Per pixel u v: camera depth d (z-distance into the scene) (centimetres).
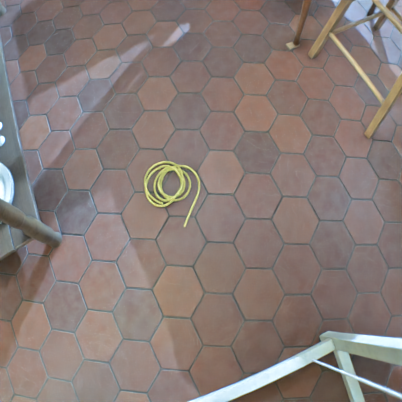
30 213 98.8
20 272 108.3
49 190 117.5
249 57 132.4
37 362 98.6
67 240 111.4
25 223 87.4
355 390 80.7
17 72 136.8
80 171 119.2
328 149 118.3
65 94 130.6
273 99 125.6
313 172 115.9
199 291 104.8
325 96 125.6
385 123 121.3
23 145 124.1
